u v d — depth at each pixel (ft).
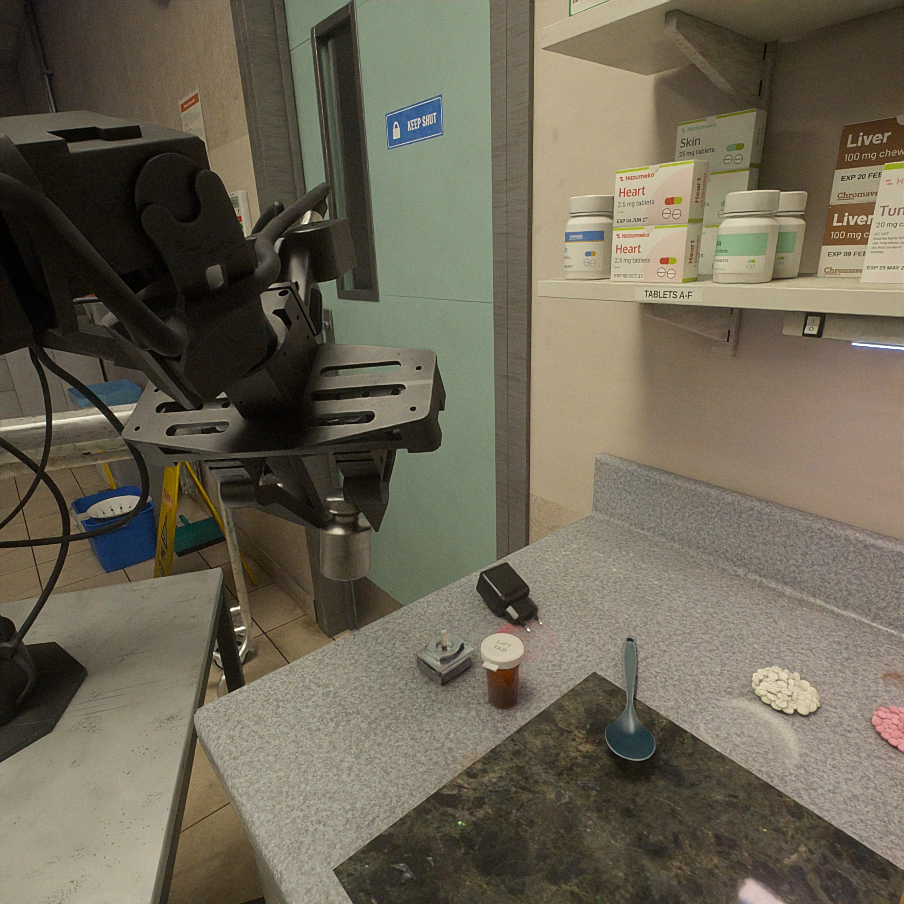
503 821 1.404
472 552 4.565
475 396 4.056
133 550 8.357
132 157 0.520
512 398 3.263
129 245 0.550
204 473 9.569
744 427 2.308
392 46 3.827
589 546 2.653
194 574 2.784
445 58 3.484
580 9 1.779
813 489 2.162
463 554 4.672
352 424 0.802
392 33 3.795
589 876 1.275
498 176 2.936
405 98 3.854
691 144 1.984
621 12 1.628
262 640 6.688
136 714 1.945
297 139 5.040
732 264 1.624
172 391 0.685
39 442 4.412
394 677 1.893
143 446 0.889
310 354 0.886
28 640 2.347
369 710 1.762
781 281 1.658
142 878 1.431
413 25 3.626
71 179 0.492
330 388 0.855
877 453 1.971
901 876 1.251
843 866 1.275
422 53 3.625
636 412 2.687
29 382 14.382
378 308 4.751
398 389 0.897
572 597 2.279
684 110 2.186
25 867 1.468
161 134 0.554
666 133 2.260
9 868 1.467
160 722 1.908
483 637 2.068
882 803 1.415
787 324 1.538
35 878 1.441
